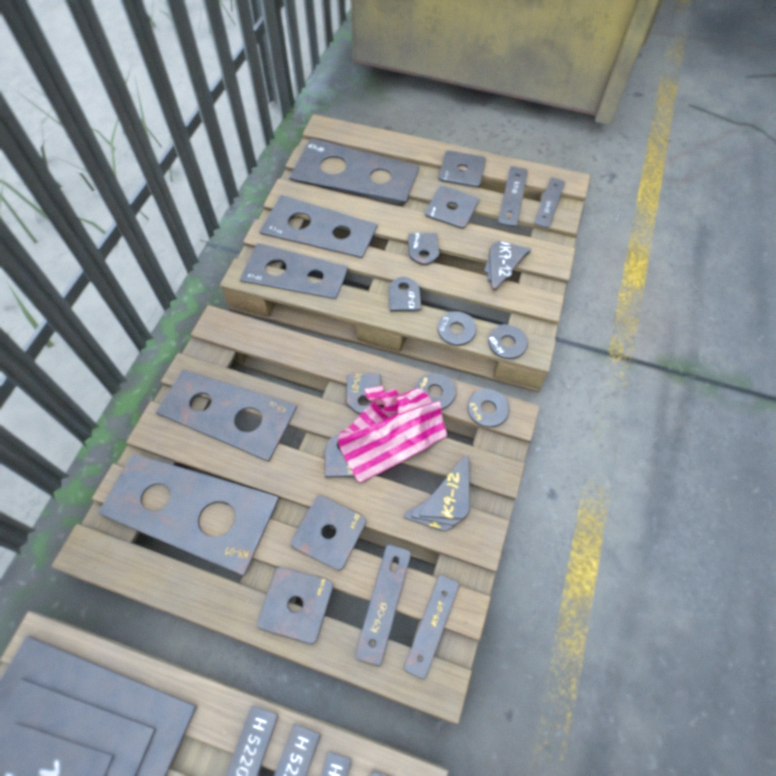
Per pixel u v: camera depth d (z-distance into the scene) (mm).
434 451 1587
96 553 1455
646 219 2148
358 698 1434
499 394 1653
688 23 2691
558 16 2011
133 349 1875
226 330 1755
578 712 1425
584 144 2323
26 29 1120
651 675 1464
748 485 1691
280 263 1894
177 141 1673
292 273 1844
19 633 1370
